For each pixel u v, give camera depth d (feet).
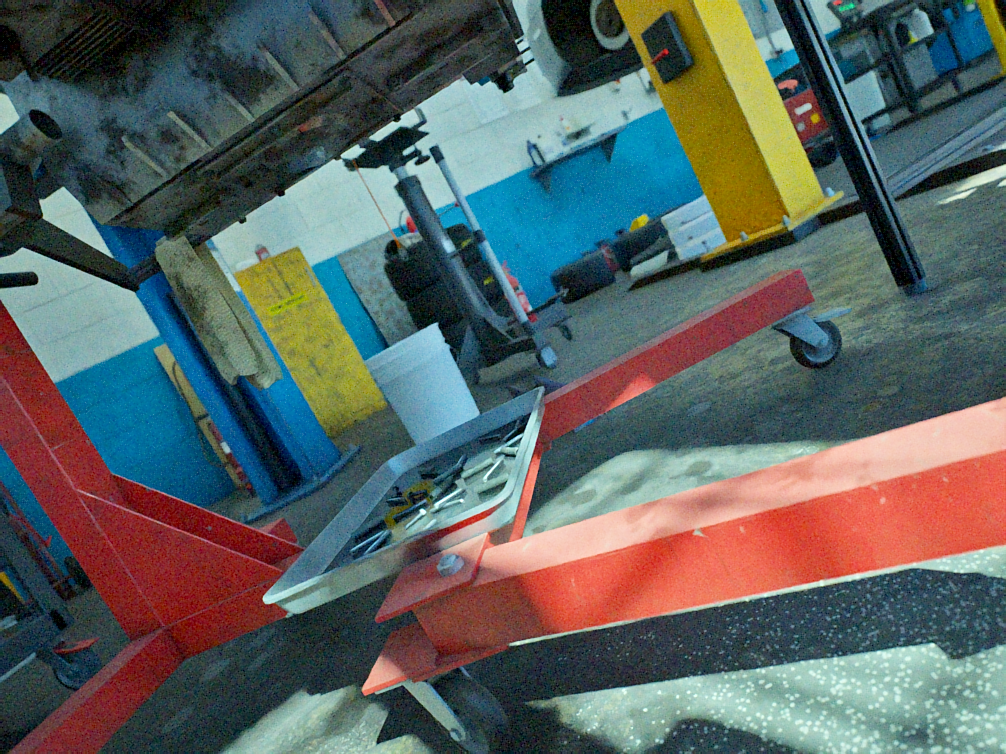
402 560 2.048
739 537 1.374
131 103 2.046
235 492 13.025
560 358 8.207
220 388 8.977
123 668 2.726
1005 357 2.614
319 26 1.905
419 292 12.970
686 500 1.552
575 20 12.667
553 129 17.563
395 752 2.191
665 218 10.410
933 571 1.740
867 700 1.477
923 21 15.325
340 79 2.071
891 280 4.330
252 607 2.879
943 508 1.202
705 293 7.360
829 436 2.734
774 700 1.607
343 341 13.336
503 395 7.760
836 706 1.503
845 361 3.414
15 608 8.613
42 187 7.754
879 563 1.281
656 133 19.139
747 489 1.453
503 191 16.715
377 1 1.886
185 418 13.055
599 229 17.925
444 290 12.702
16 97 2.130
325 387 13.095
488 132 16.680
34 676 6.275
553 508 3.542
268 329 12.719
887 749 1.347
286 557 3.039
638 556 1.483
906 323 3.484
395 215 15.382
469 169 16.348
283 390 8.675
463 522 1.968
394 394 7.018
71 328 12.348
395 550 2.029
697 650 1.914
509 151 16.902
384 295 14.915
